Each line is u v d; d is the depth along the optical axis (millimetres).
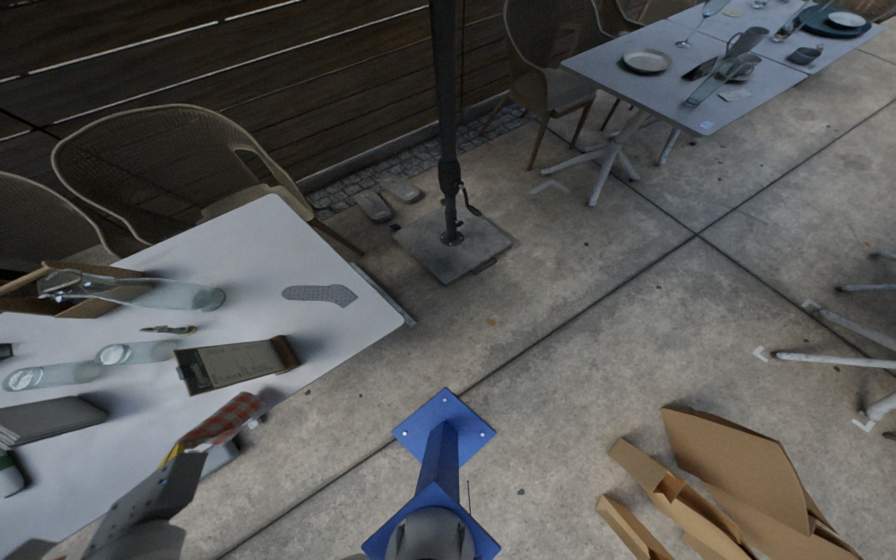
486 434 1103
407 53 1233
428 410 1138
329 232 1153
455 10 396
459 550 483
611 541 975
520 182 1674
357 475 1054
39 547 219
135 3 708
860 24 1067
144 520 282
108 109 849
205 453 363
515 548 967
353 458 1077
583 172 1710
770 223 1552
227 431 447
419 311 1329
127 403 556
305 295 652
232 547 966
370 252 1466
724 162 1749
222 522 994
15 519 479
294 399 1165
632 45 1042
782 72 972
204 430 423
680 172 1712
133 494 317
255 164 1284
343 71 1145
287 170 1413
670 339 1276
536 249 1477
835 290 1382
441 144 681
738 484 863
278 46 951
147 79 840
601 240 1502
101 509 485
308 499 1023
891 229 1537
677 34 1075
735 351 1254
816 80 2113
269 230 732
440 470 735
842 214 1580
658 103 898
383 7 1026
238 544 970
